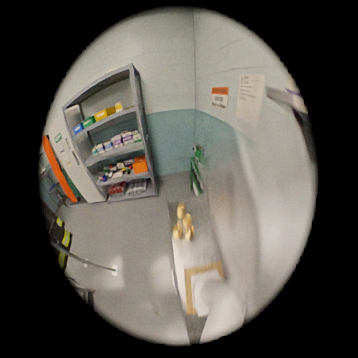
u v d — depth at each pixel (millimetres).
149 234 1254
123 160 1510
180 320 471
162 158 1765
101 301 447
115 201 1587
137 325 371
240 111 497
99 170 1501
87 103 825
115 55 606
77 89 613
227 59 415
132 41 562
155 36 595
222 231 68
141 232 1270
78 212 1380
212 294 121
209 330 54
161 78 992
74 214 1320
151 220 1414
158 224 1367
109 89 865
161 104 1216
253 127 429
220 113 747
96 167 1406
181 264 342
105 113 781
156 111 1262
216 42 413
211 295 123
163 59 831
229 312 65
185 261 350
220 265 310
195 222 483
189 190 1807
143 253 1055
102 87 758
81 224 1199
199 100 1118
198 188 1250
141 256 1023
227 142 743
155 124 1376
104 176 1287
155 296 677
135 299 614
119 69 550
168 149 1686
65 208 1376
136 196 1632
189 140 1661
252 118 413
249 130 468
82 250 863
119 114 825
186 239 423
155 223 1379
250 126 452
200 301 183
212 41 445
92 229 1187
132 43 581
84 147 1065
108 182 1302
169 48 742
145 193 1676
